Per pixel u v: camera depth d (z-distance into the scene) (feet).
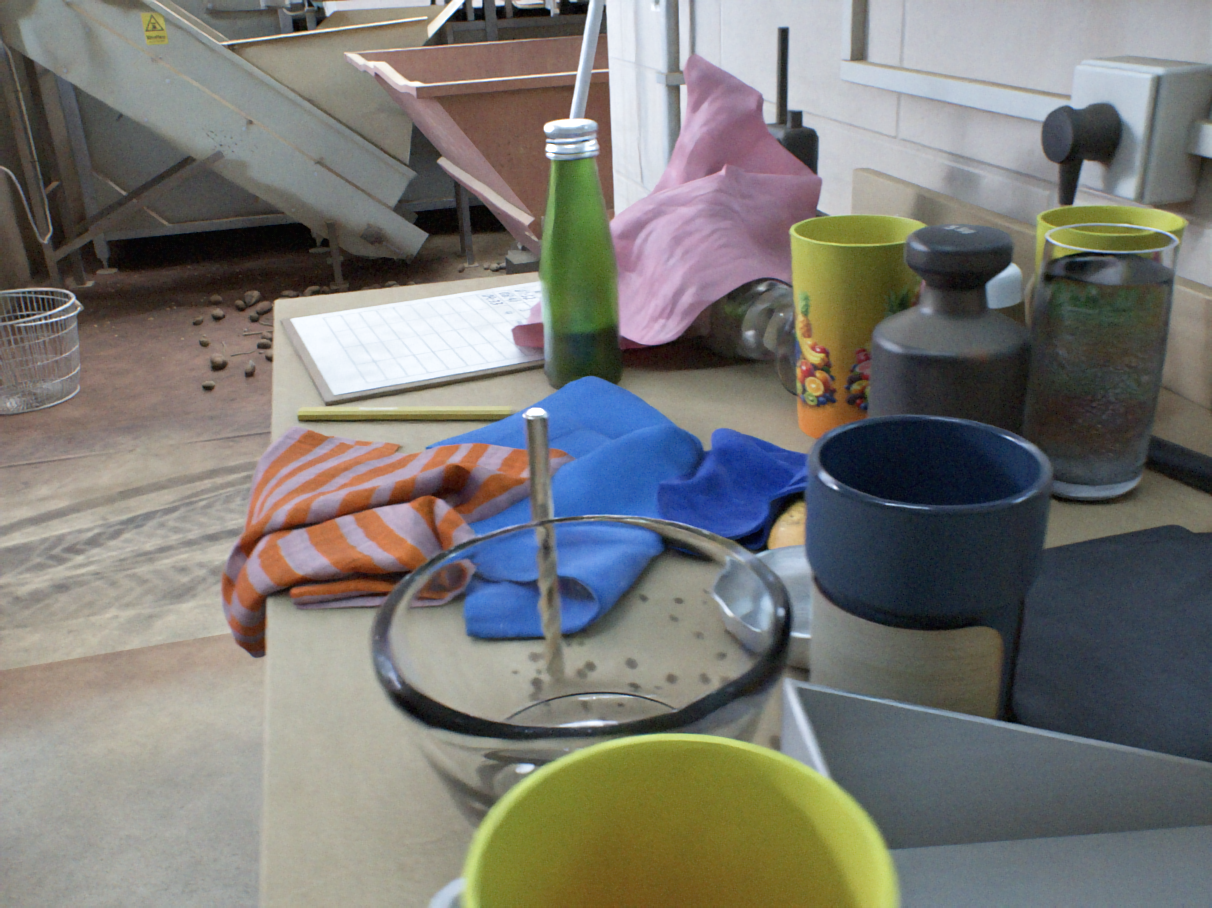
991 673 1.269
